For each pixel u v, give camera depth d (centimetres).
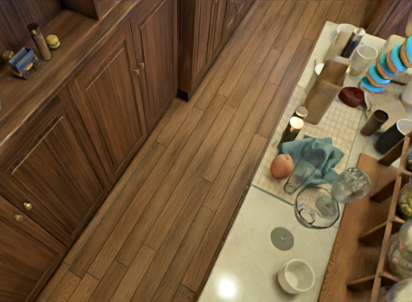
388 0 177.4
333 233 75.0
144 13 129.2
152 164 194.4
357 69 96.7
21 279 129.8
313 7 269.6
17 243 116.5
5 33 97.8
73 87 107.6
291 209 78.0
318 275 70.3
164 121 210.6
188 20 162.4
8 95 93.6
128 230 173.9
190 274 162.4
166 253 167.7
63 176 125.8
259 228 75.6
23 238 118.7
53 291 158.6
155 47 151.6
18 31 101.8
